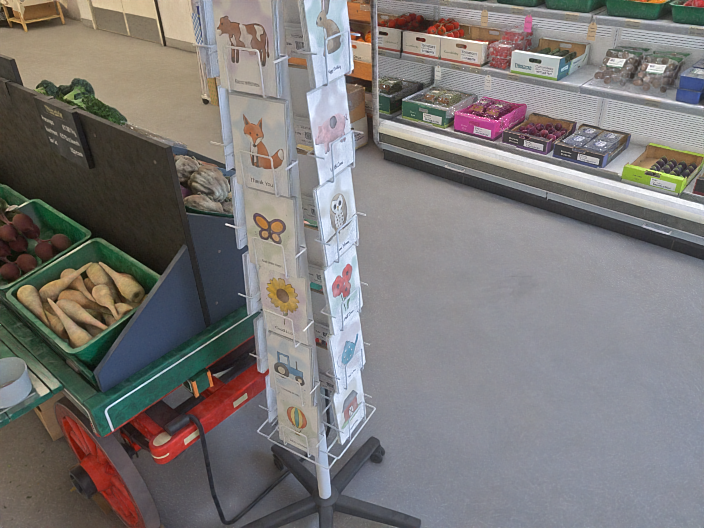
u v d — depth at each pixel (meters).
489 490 2.023
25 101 1.805
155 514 1.741
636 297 2.858
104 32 8.119
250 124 1.113
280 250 1.241
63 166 1.834
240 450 2.205
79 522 1.987
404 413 2.319
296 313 1.338
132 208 1.626
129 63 6.746
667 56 3.149
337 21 1.080
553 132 3.674
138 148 1.444
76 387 1.483
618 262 3.105
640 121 3.581
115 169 1.587
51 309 1.647
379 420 2.296
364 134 4.473
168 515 1.995
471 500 1.994
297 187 1.274
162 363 1.542
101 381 1.446
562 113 3.886
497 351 2.587
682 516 1.915
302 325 1.344
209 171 1.662
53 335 1.475
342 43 1.106
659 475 2.044
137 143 1.436
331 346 1.417
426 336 2.687
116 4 7.717
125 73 6.416
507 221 3.499
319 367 1.729
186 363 1.599
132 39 7.710
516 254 3.207
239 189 1.278
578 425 2.236
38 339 1.643
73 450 2.013
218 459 2.175
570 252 3.201
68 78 6.347
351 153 1.249
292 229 1.197
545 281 2.994
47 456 2.219
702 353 2.525
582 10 3.156
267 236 1.244
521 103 4.048
